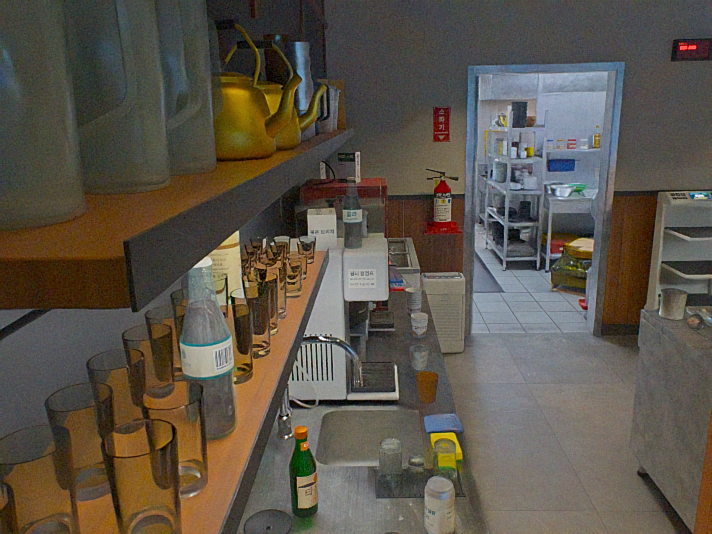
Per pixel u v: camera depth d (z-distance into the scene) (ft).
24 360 2.054
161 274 1.067
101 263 0.945
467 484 4.762
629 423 11.215
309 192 8.465
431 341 7.761
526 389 12.684
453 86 14.136
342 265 5.806
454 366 13.919
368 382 6.291
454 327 14.457
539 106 22.302
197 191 1.756
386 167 14.699
